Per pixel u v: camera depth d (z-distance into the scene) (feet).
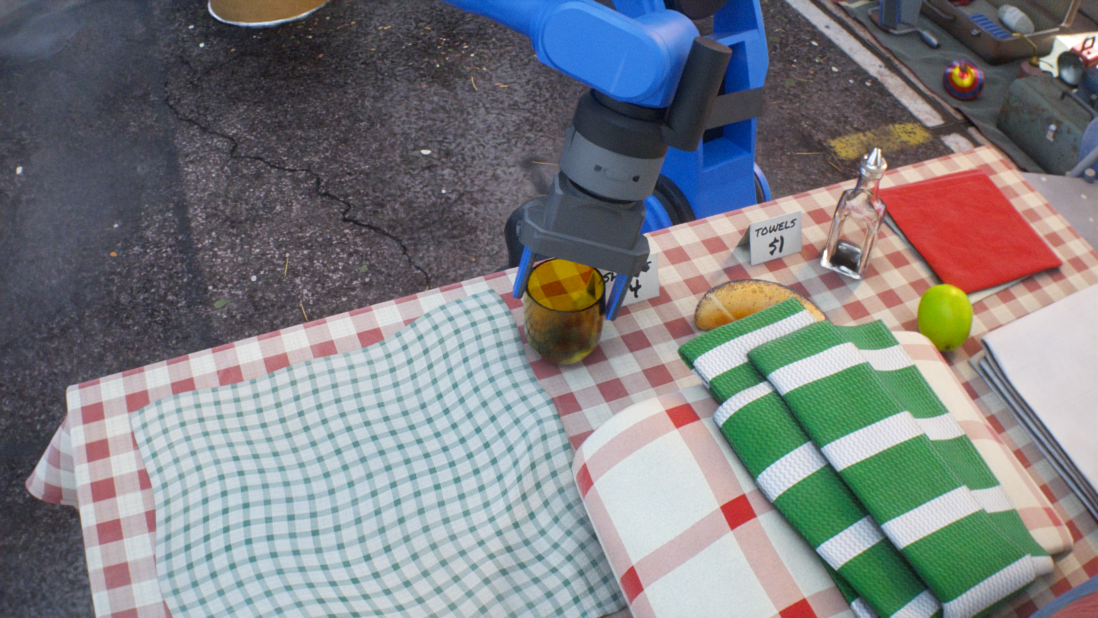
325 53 9.369
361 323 3.487
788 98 8.766
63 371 6.568
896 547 2.299
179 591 2.731
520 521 2.894
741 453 2.594
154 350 6.704
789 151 8.193
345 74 9.087
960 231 3.757
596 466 2.778
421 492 2.988
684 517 2.571
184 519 2.905
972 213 3.838
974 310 3.477
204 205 7.795
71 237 7.569
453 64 9.164
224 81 9.085
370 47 9.421
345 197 7.818
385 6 10.003
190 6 10.213
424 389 3.273
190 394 3.261
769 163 8.074
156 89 9.045
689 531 2.546
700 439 2.677
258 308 6.978
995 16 10.071
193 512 2.927
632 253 3.034
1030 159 8.166
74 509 5.762
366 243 7.435
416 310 3.527
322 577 2.779
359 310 3.531
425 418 3.189
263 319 6.902
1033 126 8.012
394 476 3.031
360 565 2.808
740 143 4.262
